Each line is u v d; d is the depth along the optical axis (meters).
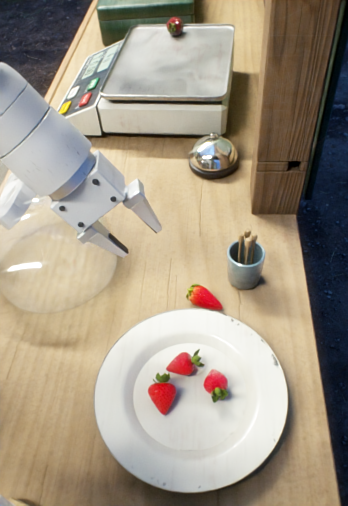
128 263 0.639
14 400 0.514
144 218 0.484
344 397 1.405
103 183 0.436
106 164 0.458
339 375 1.454
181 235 0.667
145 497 0.438
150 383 0.510
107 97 0.768
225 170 0.740
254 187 0.647
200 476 0.431
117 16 1.055
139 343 0.533
